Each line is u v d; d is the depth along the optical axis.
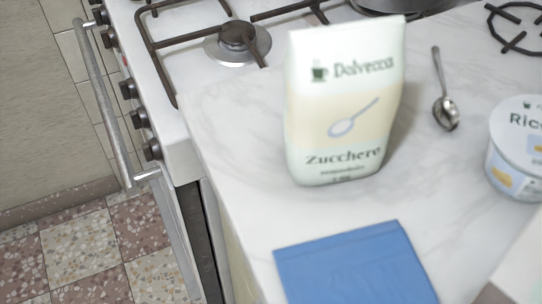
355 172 0.492
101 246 1.471
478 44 0.629
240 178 0.511
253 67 0.741
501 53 0.619
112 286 1.396
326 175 0.488
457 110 0.553
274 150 0.533
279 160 0.525
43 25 1.096
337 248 0.458
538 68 0.602
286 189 0.503
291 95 0.416
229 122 0.557
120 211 1.541
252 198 0.497
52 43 1.136
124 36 0.787
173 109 0.693
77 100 1.278
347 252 0.455
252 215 0.485
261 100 0.577
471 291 0.437
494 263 0.452
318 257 0.453
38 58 1.149
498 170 0.476
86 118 1.331
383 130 0.455
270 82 0.595
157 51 0.765
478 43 0.631
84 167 1.459
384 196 0.496
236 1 0.837
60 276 1.416
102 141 1.410
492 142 0.474
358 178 0.510
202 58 0.755
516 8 0.672
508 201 0.491
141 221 1.519
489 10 0.669
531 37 0.636
